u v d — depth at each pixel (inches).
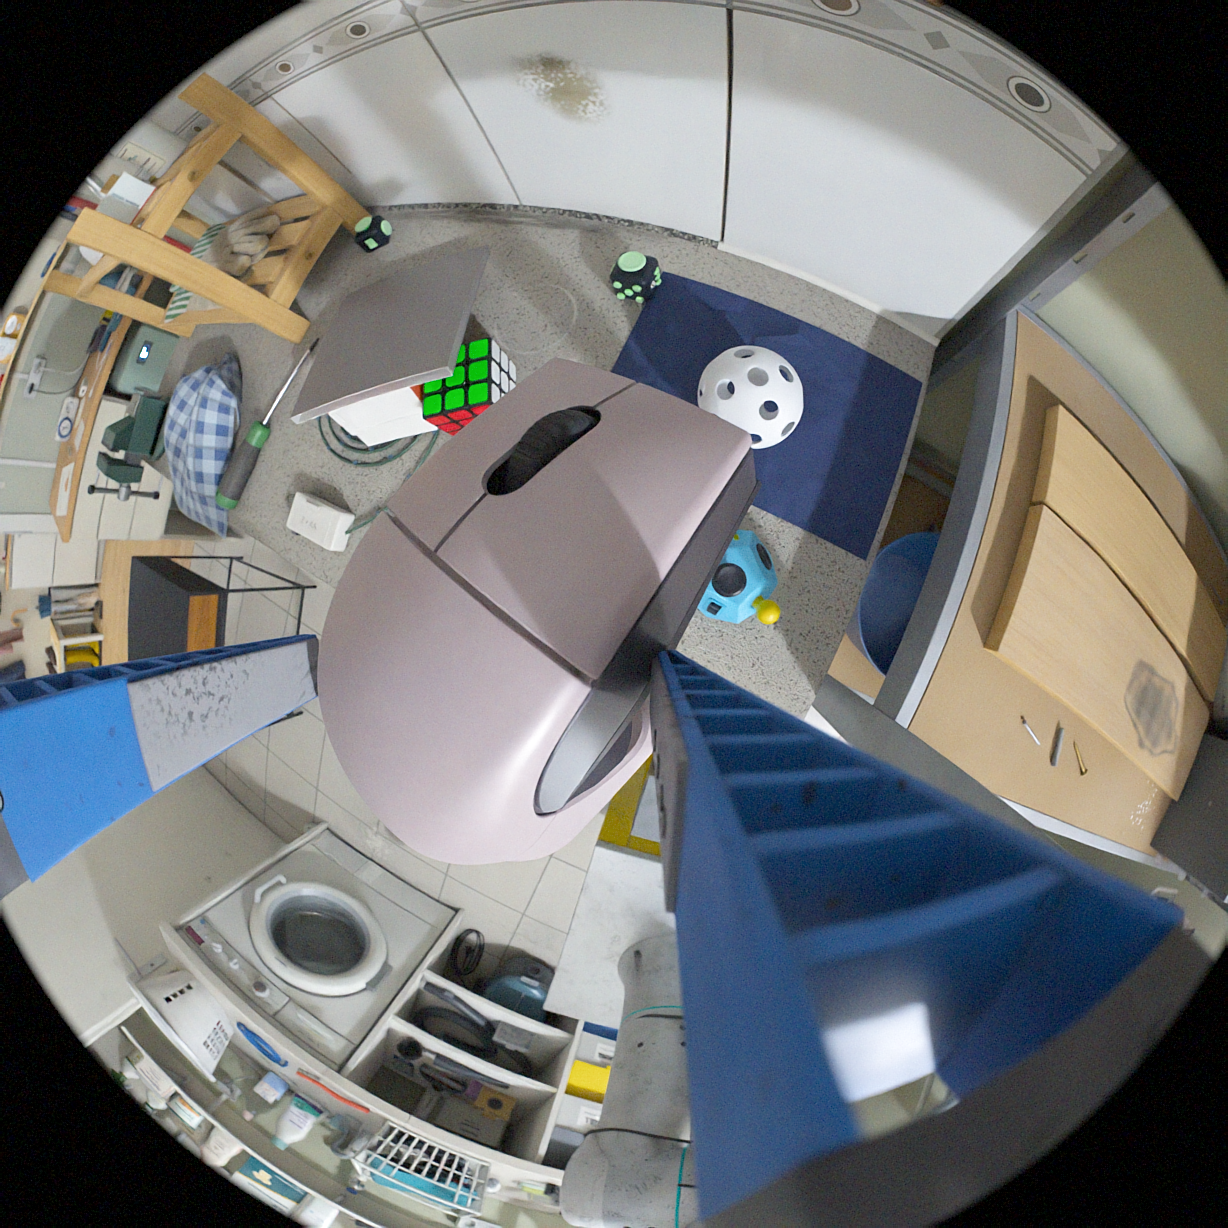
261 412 15.33
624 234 12.86
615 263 12.07
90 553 60.32
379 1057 32.43
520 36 4.19
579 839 51.50
